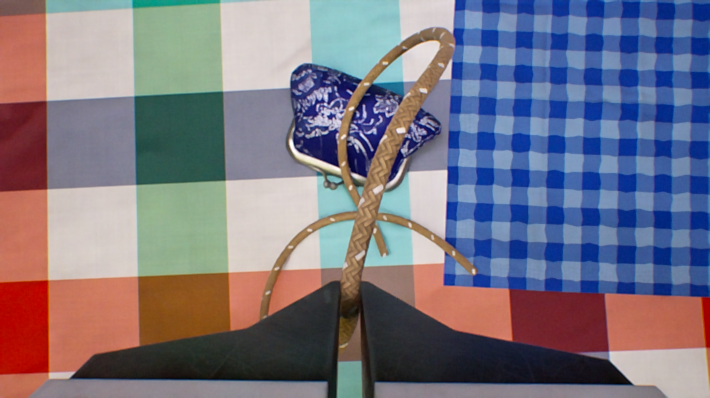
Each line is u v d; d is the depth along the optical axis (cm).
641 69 24.6
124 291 24.9
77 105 25.5
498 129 24.7
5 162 25.5
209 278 24.8
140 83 25.5
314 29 25.4
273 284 23.5
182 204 25.1
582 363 5.5
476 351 5.9
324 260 24.7
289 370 5.3
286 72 25.3
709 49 24.6
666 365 23.9
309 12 25.5
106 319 24.8
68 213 25.2
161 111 25.4
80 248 25.1
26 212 25.3
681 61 24.6
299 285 24.6
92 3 25.8
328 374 5.3
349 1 25.4
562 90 24.6
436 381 5.2
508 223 24.4
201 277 24.8
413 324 7.1
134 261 25.0
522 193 24.5
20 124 25.6
